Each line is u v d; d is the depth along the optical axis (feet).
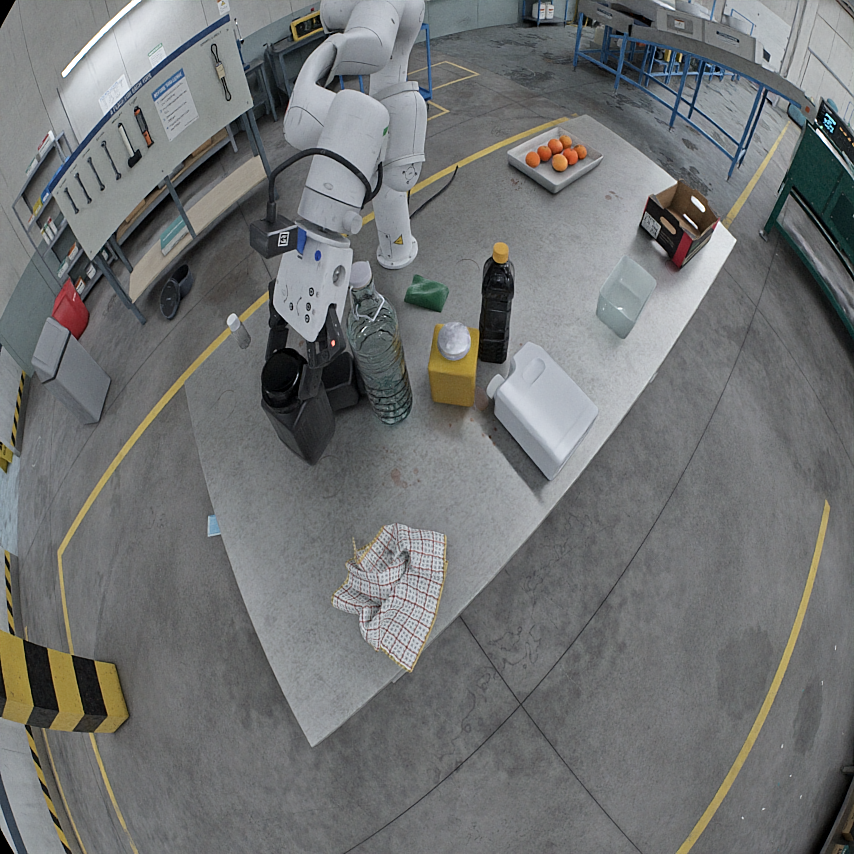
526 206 3.444
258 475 2.410
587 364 2.693
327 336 1.408
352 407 2.598
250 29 8.537
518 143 3.995
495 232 3.277
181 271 7.430
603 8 9.209
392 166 2.166
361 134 1.028
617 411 2.536
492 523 2.264
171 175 8.952
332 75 1.255
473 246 3.202
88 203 3.866
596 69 12.805
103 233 4.682
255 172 7.988
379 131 1.071
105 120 3.245
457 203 3.469
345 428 2.536
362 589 2.046
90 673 3.096
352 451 2.469
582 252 3.178
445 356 2.251
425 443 2.479
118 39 4.201
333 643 1.990
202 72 4.586
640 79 11.723
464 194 3.532
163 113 4.437
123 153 4.126
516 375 2.343
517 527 2.249
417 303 2.921
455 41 13.978
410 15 1.512
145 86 3.652
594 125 4.346
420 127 2.082
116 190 4.457
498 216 3.375
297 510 2.313
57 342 4.316
